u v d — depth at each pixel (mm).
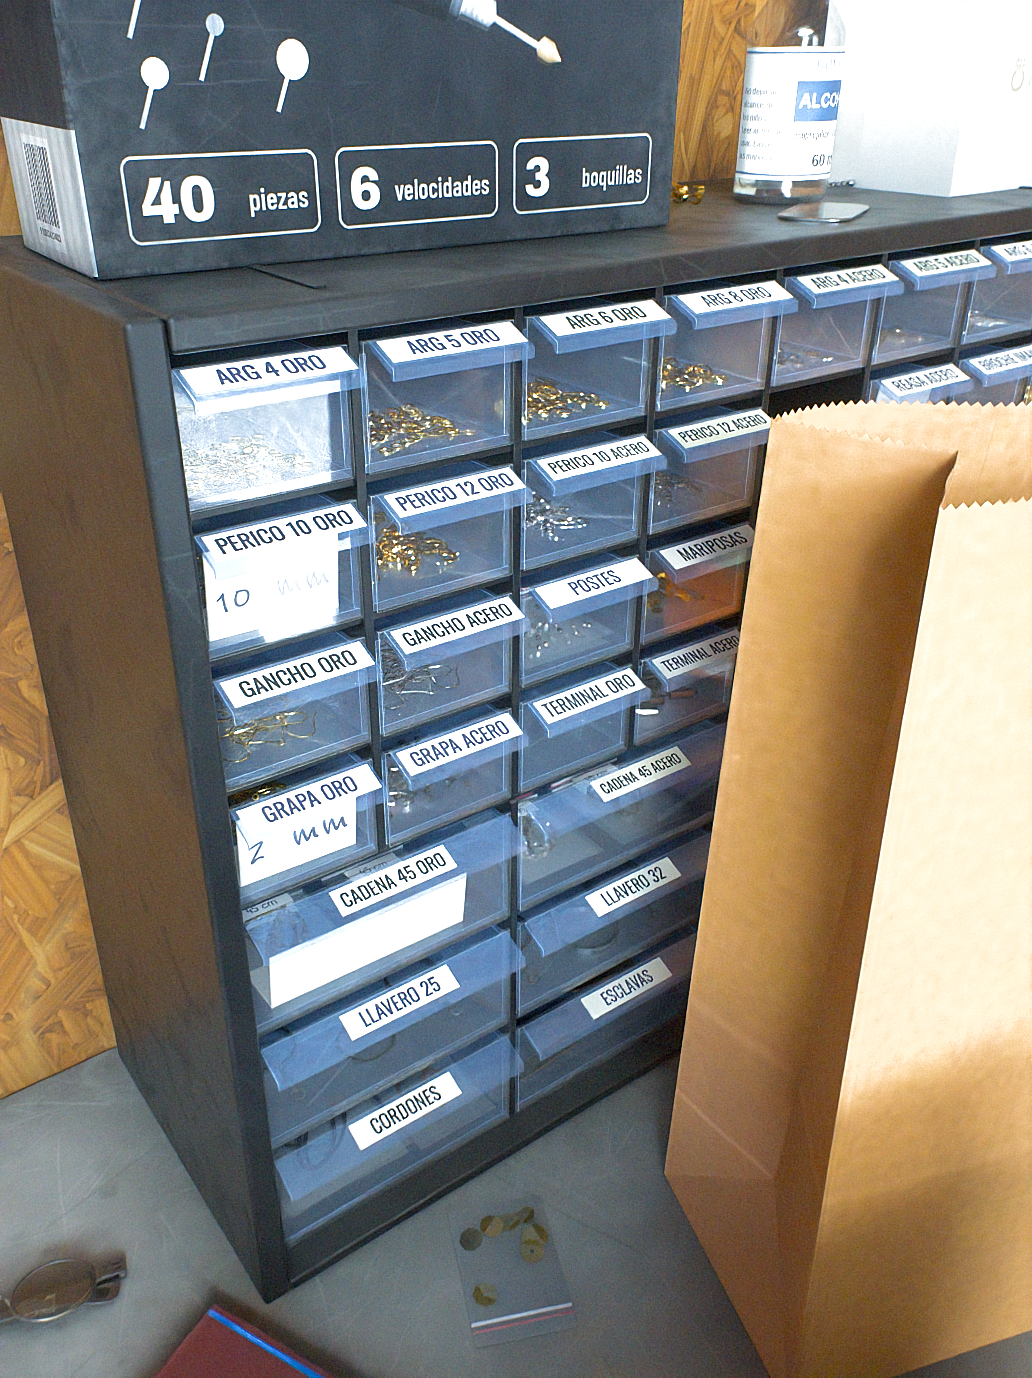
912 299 525
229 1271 479
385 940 452
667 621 487
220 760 352
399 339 345
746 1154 465
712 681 523
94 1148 532
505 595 420
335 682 414
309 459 375
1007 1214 418
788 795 395
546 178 399
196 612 328
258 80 335
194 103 328
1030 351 540
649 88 408
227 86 331
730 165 604
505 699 439
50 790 512
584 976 536
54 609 426
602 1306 466
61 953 547
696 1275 478
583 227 416
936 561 287
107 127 318
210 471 352
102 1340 454
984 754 319
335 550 368
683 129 577
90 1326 459
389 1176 511
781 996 426
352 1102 473
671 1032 585
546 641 448
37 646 466
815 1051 410
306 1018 513
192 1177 512
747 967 435
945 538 285
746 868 419
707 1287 473
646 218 429
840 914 396
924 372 502
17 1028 549
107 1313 464
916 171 525
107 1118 546
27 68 328
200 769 349
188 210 338
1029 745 322
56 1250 488
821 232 422
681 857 577
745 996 440
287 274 341
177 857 386
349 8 342
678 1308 465
